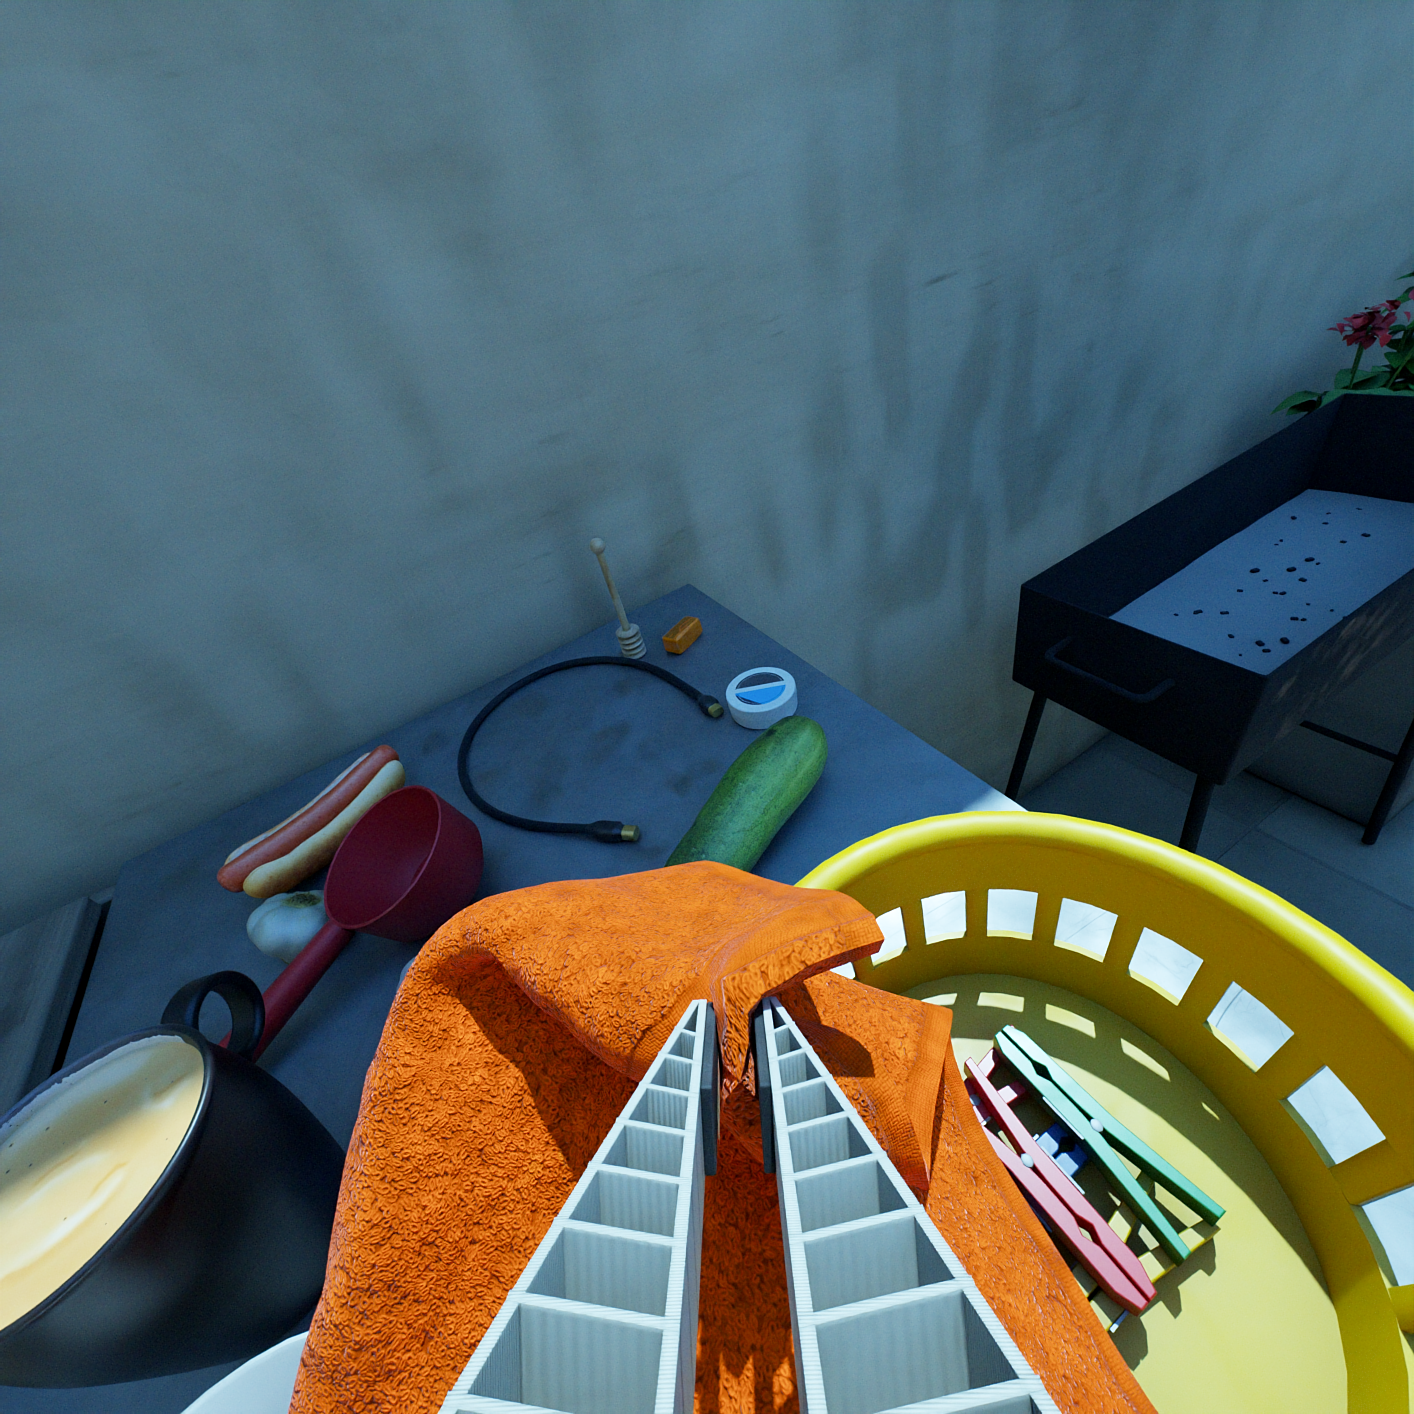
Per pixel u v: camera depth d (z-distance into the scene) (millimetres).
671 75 457
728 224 521
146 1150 206
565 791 445
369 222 410
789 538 703
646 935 177
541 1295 70
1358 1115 232
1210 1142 230
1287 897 1068
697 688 503
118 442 399
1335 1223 200
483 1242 167
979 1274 176
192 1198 200
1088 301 771
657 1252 76
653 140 469
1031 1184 215
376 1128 171
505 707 540
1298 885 1079
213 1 346
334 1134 300
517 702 541
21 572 404
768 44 480
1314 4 739
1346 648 583
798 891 190
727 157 499
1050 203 677
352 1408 158
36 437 382
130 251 368
